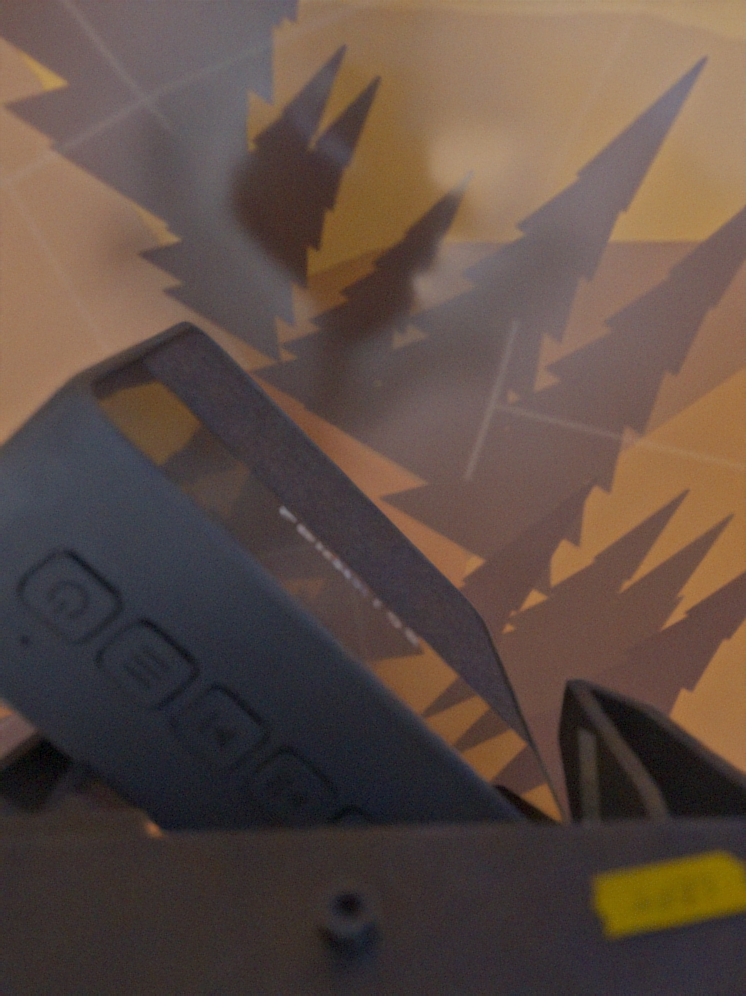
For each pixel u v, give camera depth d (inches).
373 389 13.19
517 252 12.27
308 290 12.42
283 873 2.82
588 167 11.75
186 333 7.25
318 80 11.12
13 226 11.85
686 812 5.11
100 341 12.67
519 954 2.58
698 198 12.00
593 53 11.08
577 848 2.90
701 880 2.78
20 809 4.97
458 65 11.09
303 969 2.54
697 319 12.84
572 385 13.27
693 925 2.67
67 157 11.45
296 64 11.02
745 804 4.71
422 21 10.84
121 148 11.42
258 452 6.24
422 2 10.74
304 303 12.51
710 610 15.45
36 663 4.38
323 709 4.55
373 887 2.77
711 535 14.69
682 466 14.02
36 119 11.22
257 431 6.70
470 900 2.73
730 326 12.91
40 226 11.86
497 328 12.79
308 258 12.20
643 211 12.06
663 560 14.90
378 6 10.75
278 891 2.76
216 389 6.62
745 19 10.96
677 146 11.66
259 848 2.90
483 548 14.65
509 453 13.80
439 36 10.93
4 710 15.98
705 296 12.67
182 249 12.08
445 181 11.77
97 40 10.82
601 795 4.86
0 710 15.98
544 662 15.89
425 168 11.68
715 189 11.95
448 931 2.65
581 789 5.31
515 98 11.30
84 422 4.11
